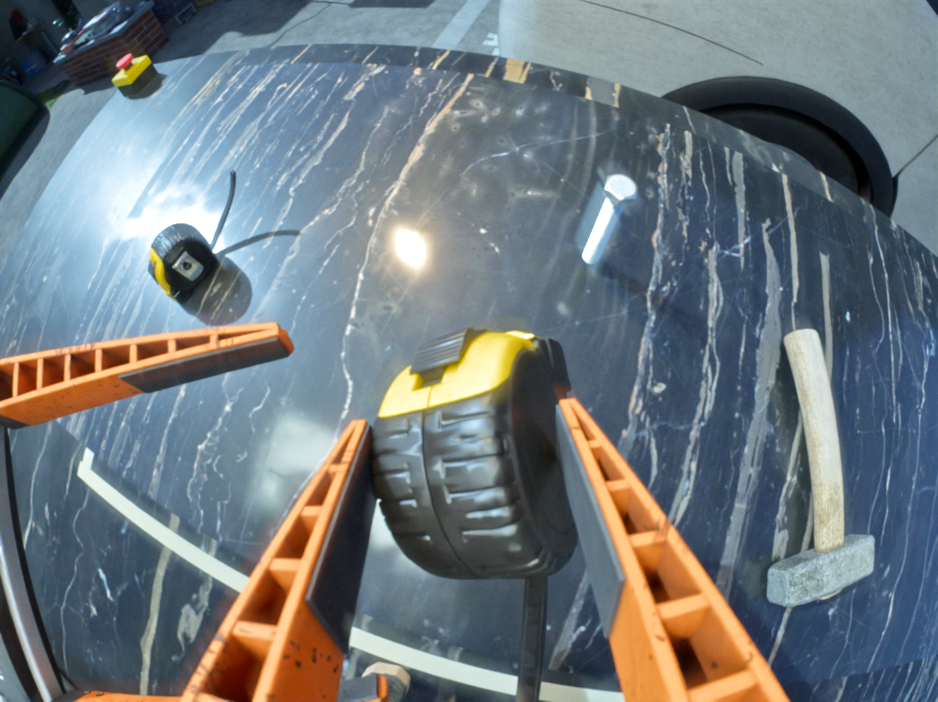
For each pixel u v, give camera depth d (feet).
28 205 5.243
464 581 1.003
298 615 0.169
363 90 1.537
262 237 1.323
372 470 0.321
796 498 1.017
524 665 0.345
